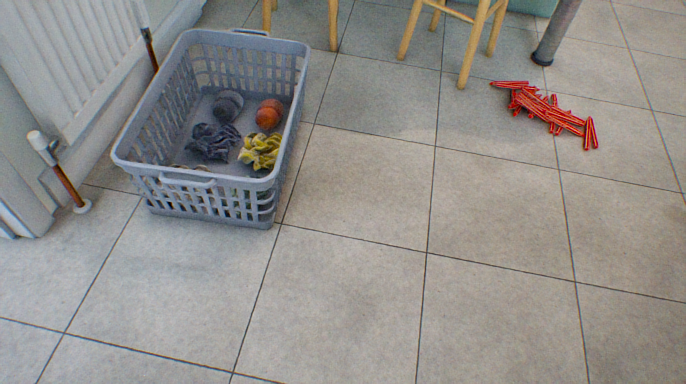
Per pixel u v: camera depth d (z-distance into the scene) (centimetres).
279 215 100.3
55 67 79.2
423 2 122.9
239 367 79.7
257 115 112.8
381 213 102.6
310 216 100.7
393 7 157.5
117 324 82.7
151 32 121.6
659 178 115.8
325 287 90.4
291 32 143.7
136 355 79.6
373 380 80.0
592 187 112.1
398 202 104.9
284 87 117.7
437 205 105.1
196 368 79.0
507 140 120.3
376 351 83.2
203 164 106.9
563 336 87.5
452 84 133.2
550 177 113.2
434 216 103.1
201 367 79.2
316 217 100.6
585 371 83.5
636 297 93.8
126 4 96.8
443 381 80.7
